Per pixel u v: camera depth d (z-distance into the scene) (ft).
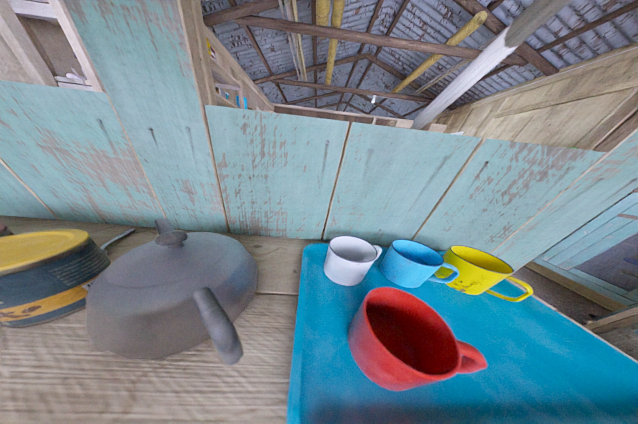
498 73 5.931
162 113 0.853
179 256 0.524
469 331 0.711
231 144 0.942
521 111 5.525
